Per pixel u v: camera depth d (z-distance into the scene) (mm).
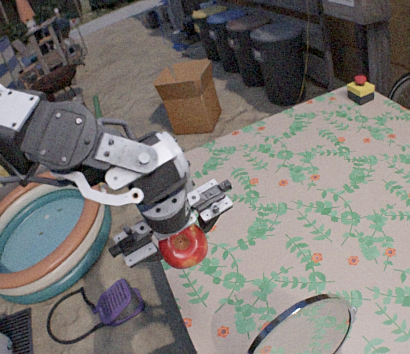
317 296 387
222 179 900
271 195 807
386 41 1582
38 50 3988
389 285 538
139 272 1675
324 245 656
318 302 379
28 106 296
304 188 795
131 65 4378
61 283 1617
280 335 377
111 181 286
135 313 1462
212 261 704
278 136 983
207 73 2358
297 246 674
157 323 1414
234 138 1032
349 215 694
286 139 962
